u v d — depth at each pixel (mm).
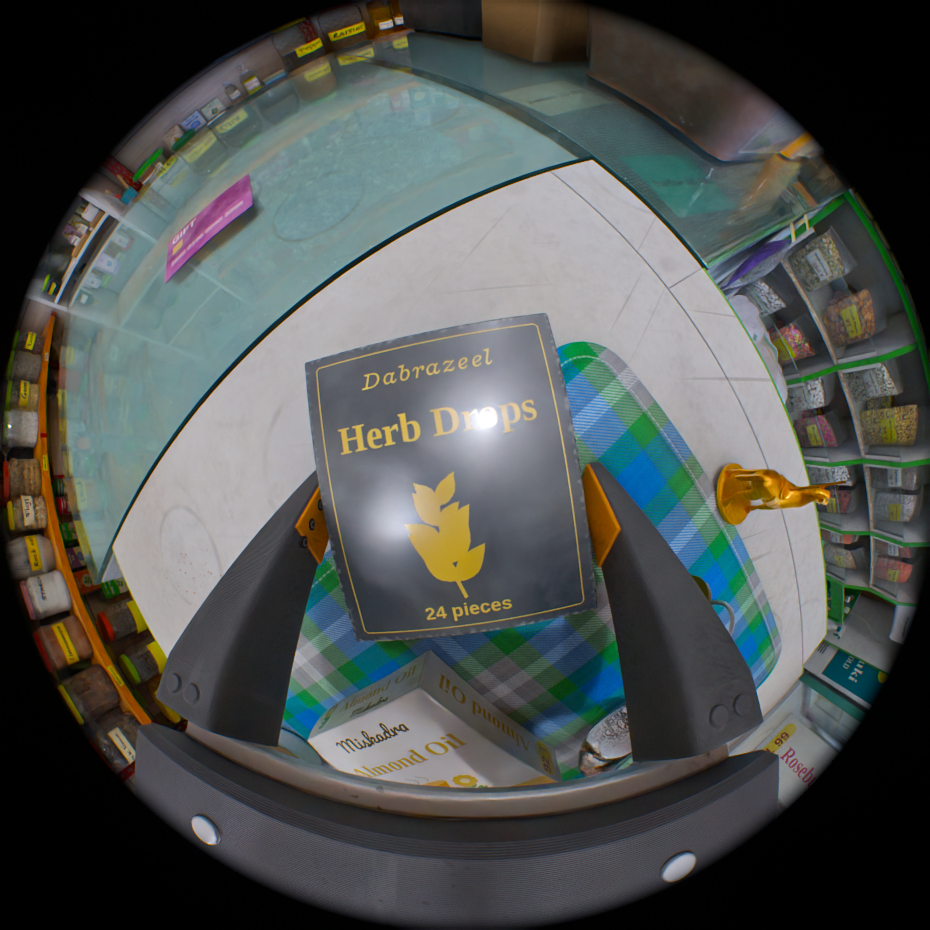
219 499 123
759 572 113
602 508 84
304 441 121
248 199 124
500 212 119
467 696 103
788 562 112
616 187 117
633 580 64
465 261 119
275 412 122
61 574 319
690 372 115
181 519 124
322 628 116
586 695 111
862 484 602
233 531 123
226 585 56
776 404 113
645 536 69
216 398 123
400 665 115
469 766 86
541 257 118
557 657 112
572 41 87
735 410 114
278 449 122
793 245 393
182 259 126
